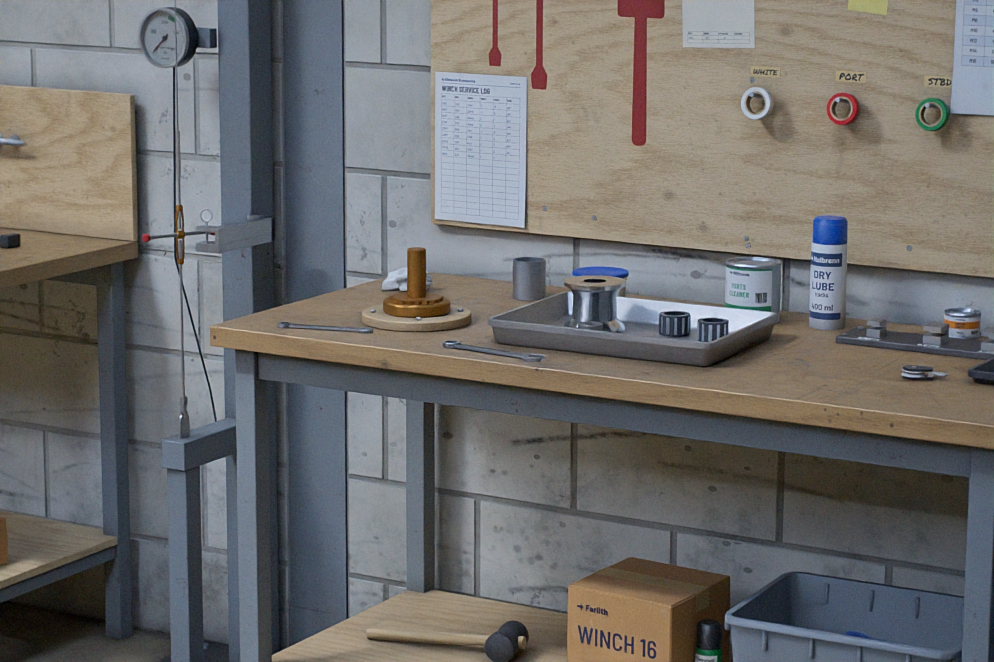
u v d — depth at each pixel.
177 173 4.945
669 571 4.562
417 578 5.089
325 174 5.137
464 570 5.127
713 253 4.712
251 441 4.512
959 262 4.443
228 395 5.222
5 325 5.655
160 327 5.426
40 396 5.637
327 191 5.141
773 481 4.730
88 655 5.425
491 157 4.895
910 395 3.938
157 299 5.417
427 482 5.053
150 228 5.394
